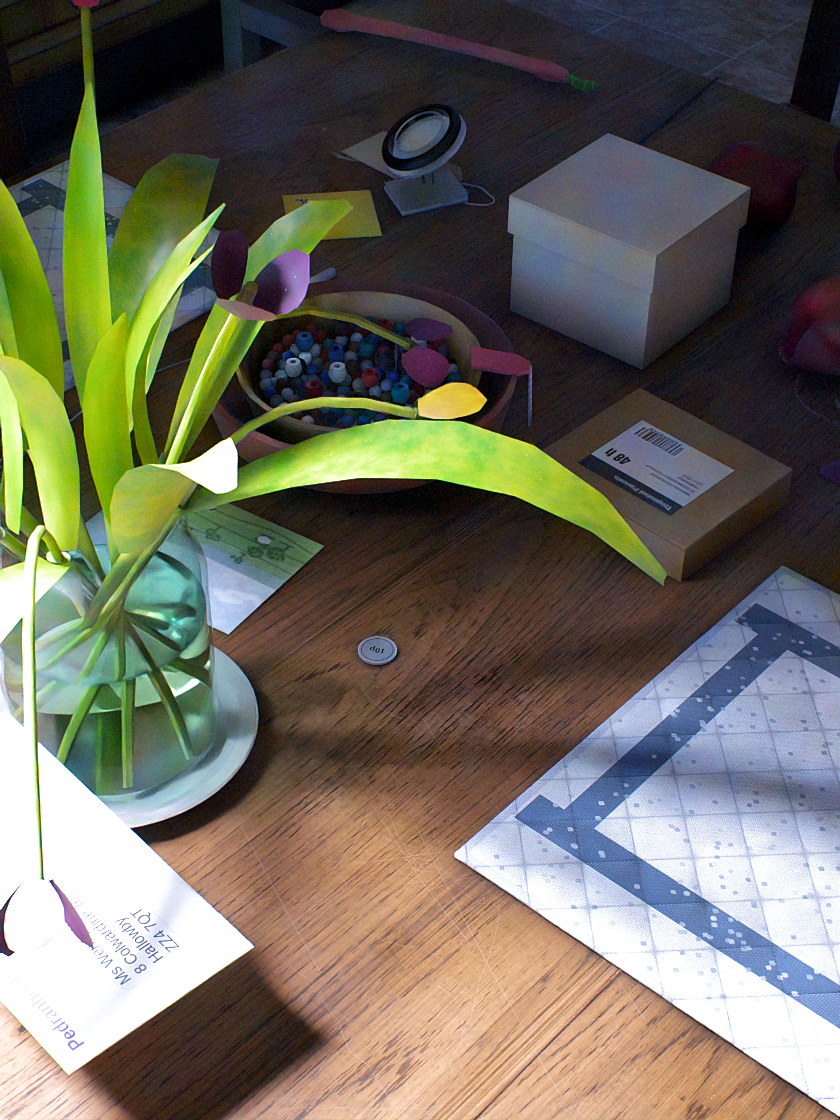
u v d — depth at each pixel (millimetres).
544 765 1129
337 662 1194
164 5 3223
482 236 1586
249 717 1137
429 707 1165
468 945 1028
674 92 1787
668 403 1356
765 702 1165
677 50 3533
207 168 1091
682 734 1144
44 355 1000
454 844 1082
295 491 1324
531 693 1175
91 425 946
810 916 1040
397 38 1840
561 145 1706
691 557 1249
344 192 1635
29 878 972
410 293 1423
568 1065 971
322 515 1305
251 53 3230
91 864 980
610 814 1094
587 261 1415
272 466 991
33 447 955
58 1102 951
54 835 994
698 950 1021
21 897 815
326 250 1565
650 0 3697
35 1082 959
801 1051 974
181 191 1079
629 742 1138
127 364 1001
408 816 1098
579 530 1296
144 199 1075
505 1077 965
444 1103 953
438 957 1022
